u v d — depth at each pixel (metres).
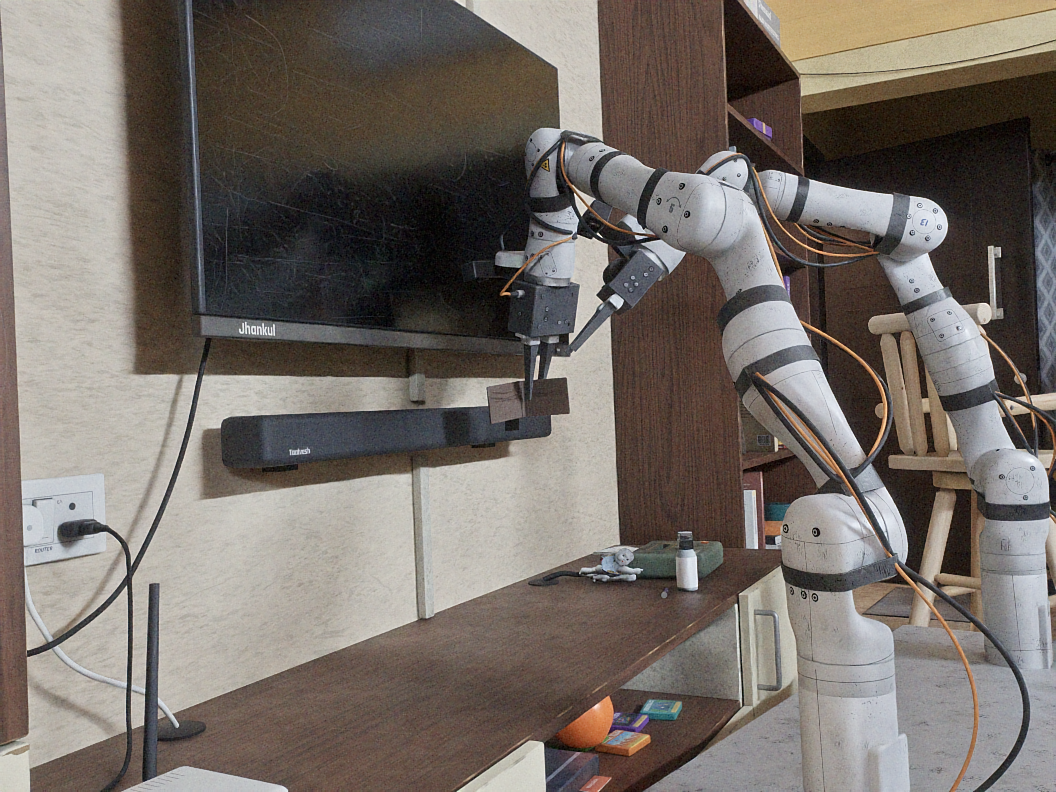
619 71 2.388
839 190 1.568
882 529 0.975
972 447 1.628
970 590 3.517
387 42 1.441
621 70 2.386
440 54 1.570
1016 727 1.287
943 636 1.766
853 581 0.955
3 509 0.556
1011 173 4.279
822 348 4.939
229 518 1.261
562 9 2.232
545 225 1.427
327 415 1.289
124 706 1.110
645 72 2.359
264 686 1.261
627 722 1.582
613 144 2.397
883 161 4.668
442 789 0.895
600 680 1.221
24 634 0.564
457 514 1.747
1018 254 4.266
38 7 1.052
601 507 2.313
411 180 1.481
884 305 4.679
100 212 1.108
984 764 1.166
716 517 2.294
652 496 2.363
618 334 2.396
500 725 1.066
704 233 1.161
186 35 1.102
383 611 1.542
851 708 0.963
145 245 1.161
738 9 2.462
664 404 2.347
